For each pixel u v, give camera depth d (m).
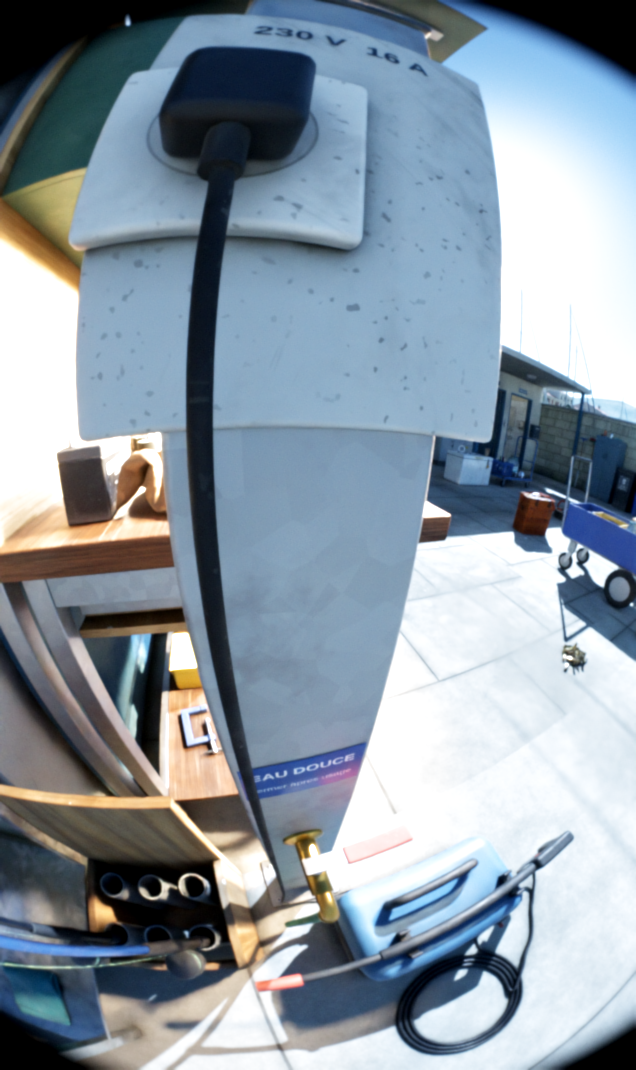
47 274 0.242
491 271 0.083
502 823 0.669
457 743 0.980
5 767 0.273
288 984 0.192
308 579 0.123
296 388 0.086
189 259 0.059
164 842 0.328
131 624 0.416
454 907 0.341
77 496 0.310
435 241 0.073
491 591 1.961
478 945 0.310
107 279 0.053
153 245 0.053
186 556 0.103
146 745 0.884
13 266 0.160
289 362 0.082
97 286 0.053
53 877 0.292
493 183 0.062
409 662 1.379
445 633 1.570
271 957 0.338
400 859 0.613
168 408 0.077
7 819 0.230
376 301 0.080
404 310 0.083
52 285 0.268
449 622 1.655
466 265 0.080
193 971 0.147
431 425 0.104
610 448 5.178
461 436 0.111
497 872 0.395
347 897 0.396
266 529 0.109
